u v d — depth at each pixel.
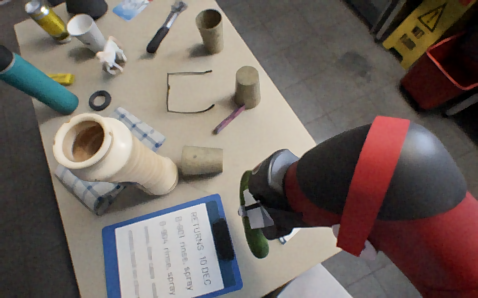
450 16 1.136
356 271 1.110
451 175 0.143
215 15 0.611
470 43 1.116
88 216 0.556
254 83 0.517
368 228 0.164
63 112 0.641
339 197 0.168
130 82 0.669
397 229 0.157
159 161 0.457
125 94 0.657
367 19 1.563
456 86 1.042
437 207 0.141
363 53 1.486
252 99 0.568
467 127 1.277
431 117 1.313
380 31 1.431
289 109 0.596
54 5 1.314
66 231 0.549
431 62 1.108
